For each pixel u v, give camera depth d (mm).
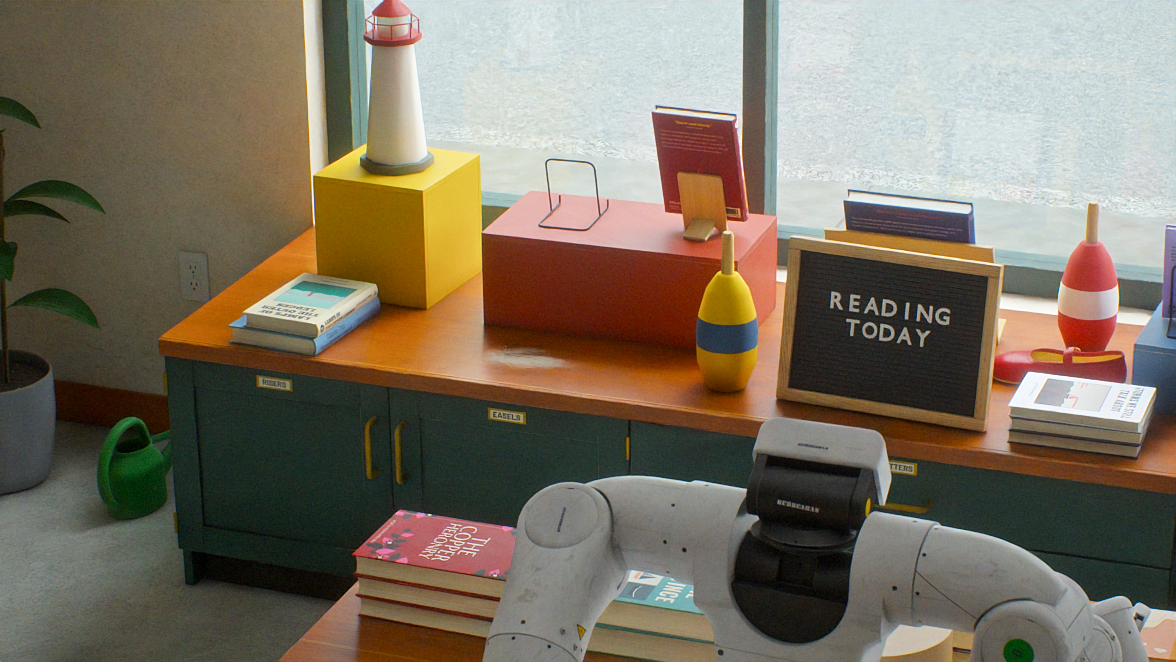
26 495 6109
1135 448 4912
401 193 5540
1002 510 4997
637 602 3762
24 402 6039
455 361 5354
